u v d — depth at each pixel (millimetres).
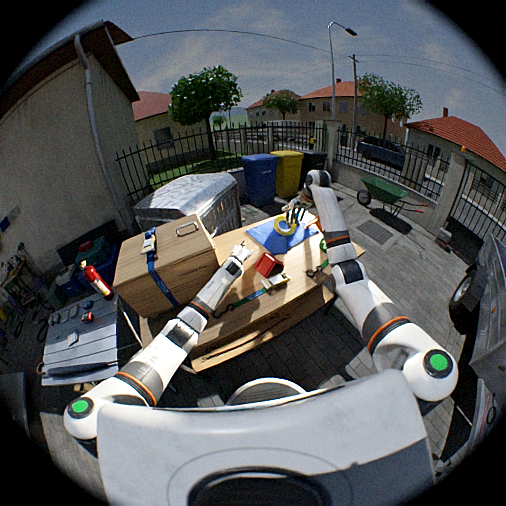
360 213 2653
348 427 56
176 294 591
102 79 931
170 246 572
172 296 584
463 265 1369
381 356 182
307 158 2892
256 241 967
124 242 622
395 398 61
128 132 2720
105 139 1421
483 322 370
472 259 1232
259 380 774
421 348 119
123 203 1977
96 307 672
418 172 1987
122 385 142
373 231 2214
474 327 656
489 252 654
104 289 682
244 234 1028
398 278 1499
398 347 154
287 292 686
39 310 1090
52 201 1145
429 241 1921
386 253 1831
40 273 1304
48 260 1380
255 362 1070
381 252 1856
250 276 769
